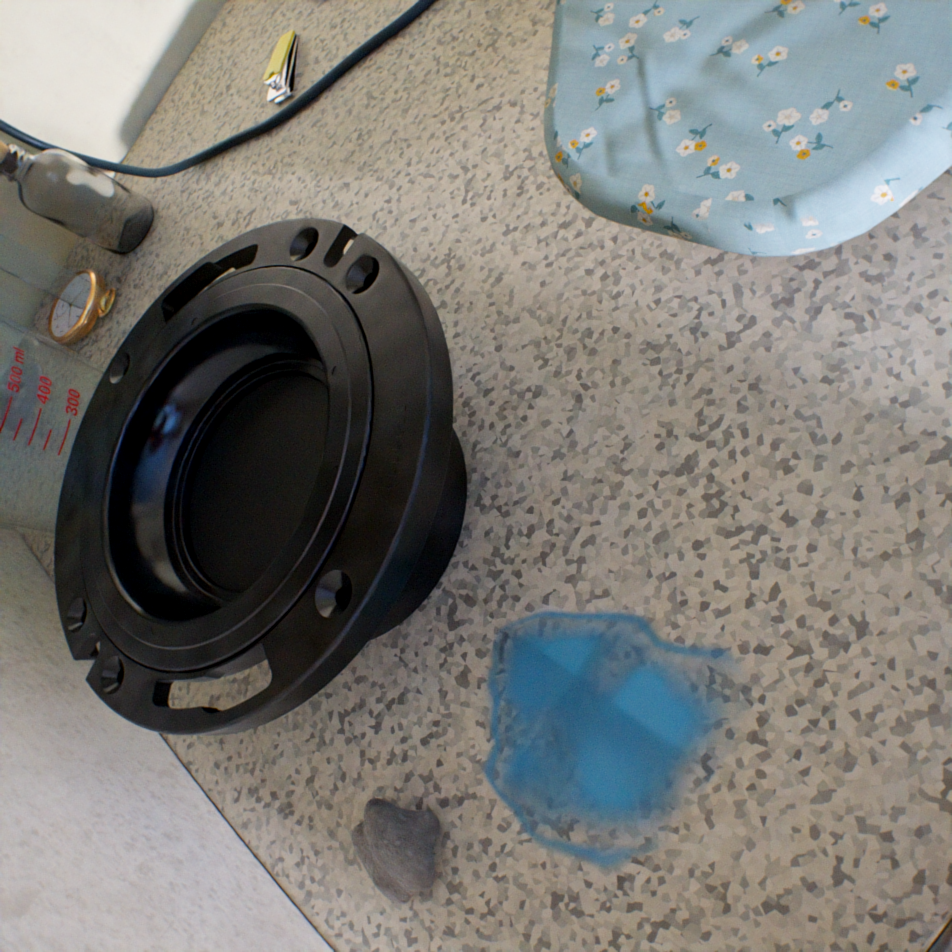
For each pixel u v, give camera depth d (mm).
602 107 251
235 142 467
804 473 237
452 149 364
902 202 204
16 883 229
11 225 530
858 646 214
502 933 245
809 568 228
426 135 377
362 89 418
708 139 225
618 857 233
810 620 224
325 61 448
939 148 193
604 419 281
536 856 247
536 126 339
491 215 338
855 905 193
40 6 479
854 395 235
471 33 383
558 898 239
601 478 275
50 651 379
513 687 269
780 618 229
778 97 216
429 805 274
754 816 216
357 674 307
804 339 249
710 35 236
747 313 262
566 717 256
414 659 295
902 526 217
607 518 269
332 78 431
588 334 294
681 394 267
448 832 267
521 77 354
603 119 249
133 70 537
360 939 272
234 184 459
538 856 247
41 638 385
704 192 221
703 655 238
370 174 391
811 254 255
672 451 263
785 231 210
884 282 239
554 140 259
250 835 313
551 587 273
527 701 265
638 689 246
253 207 440
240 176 458
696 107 231
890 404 228
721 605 240
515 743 263
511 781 259
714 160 222
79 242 556
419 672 292
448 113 373
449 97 377
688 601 246
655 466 265
